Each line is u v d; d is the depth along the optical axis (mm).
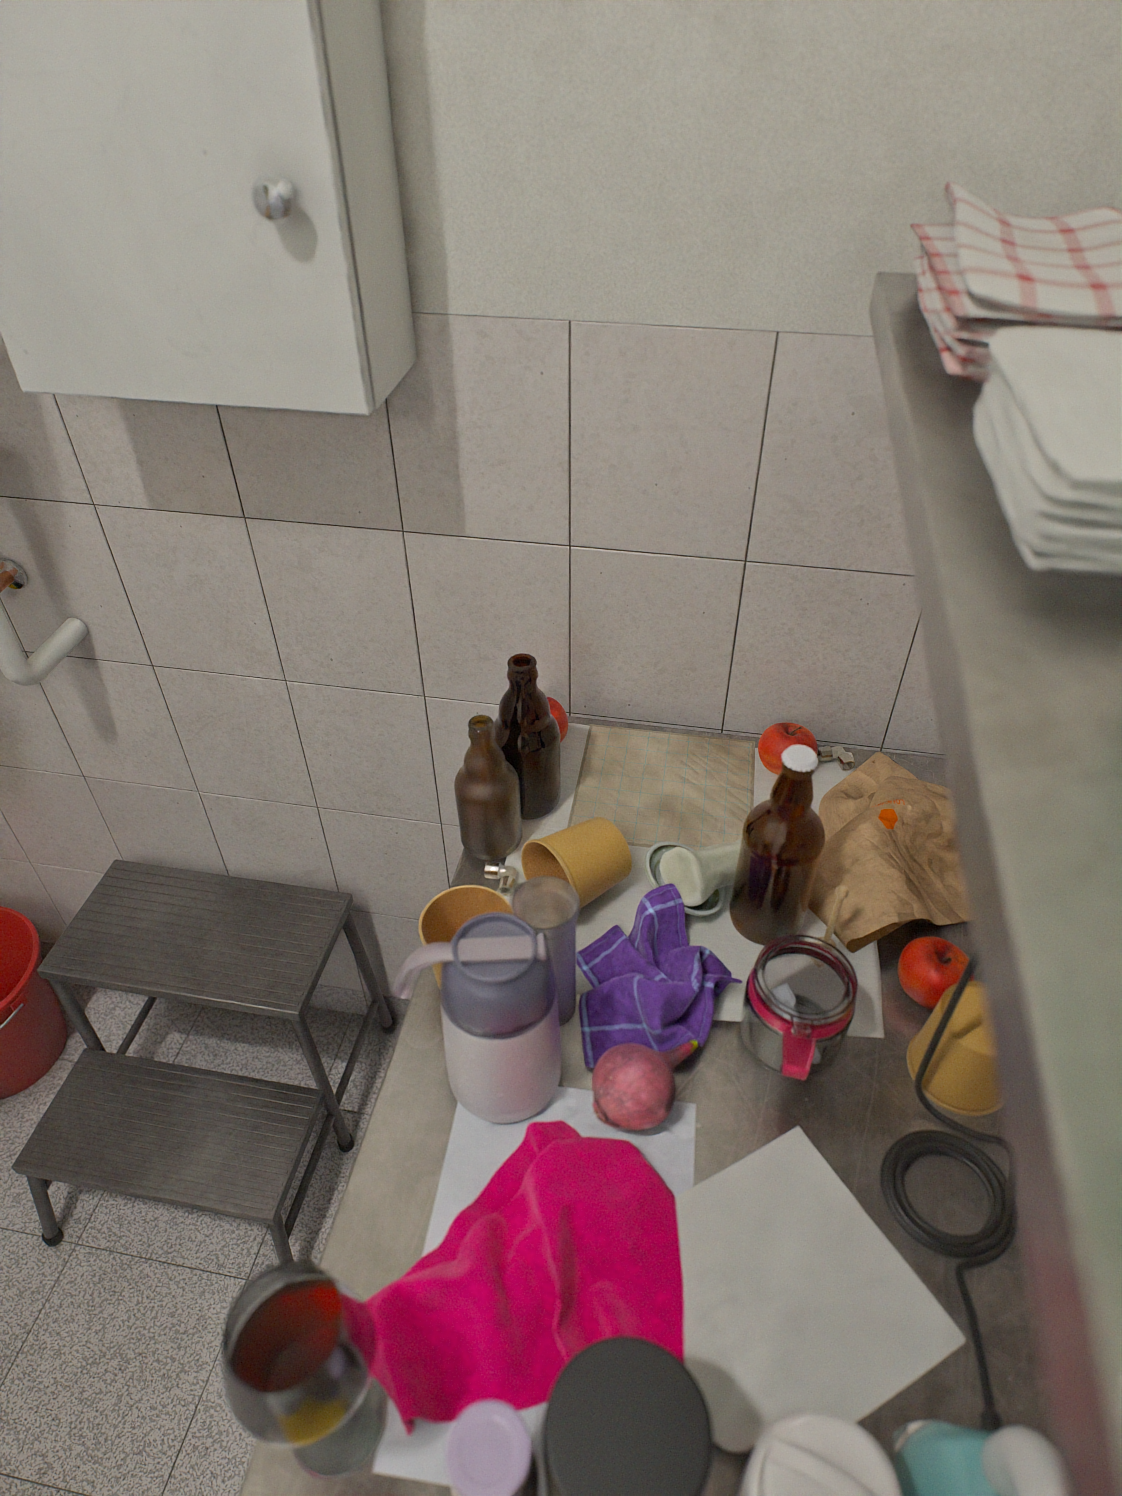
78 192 802
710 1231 766
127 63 731
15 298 875
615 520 1081
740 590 1111
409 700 1321
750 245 872
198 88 734
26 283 863
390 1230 770
